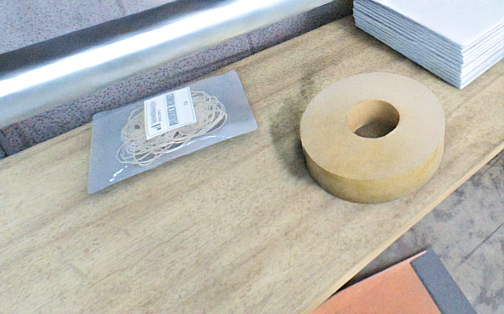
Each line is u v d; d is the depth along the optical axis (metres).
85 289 0.457
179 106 0.645
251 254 0.489
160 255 0.489
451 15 0.765
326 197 0.553
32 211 0.538
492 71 0.779
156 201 0.550
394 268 0.649
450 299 0.622
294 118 0.678
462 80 0.726
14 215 0.533
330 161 0.546
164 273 0.471
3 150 0.614
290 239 0.505
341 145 0.569
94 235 0.510
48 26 0.685
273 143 0.633
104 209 0.540
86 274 0.471
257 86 0.746
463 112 0.688
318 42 0.863
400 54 0.826
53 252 0.492
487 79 0.759
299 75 0.772
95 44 0.157
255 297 0.450
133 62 0.163
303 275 0.469
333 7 1.071
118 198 0.554
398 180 0.533
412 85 0.674
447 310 0.608
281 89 0.738
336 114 0.619
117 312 0.438
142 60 0.165
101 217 0.530
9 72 0.143
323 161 0.546
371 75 0.697
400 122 0.605
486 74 0.772
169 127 0.610
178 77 0.865
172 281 0.464
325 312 0.592
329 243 0.500
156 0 0.781
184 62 0.862
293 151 0.620
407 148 0.564
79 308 0.441
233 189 0.565
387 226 0.518
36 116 0.721
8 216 0.532
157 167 0.596
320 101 0.643
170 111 0.634
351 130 0.642
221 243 0.501
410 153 0.556
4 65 0.143
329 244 0.499
